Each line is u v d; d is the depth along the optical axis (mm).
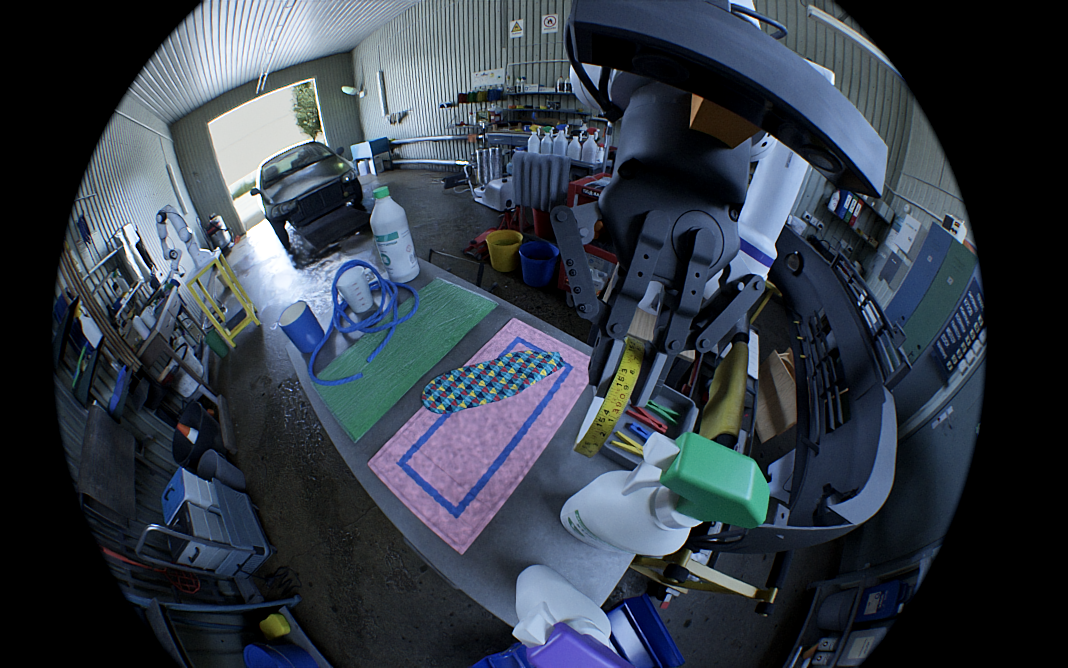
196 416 893
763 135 71
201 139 1590
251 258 2852
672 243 112
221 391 1269
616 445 358
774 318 1831
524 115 2956
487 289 1913
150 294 776
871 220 802
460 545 272
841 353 442
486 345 486
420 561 832
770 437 1031
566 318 1752
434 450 357
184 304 1135
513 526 295
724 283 119
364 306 571
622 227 115
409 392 425
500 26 1916
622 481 182
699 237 101
